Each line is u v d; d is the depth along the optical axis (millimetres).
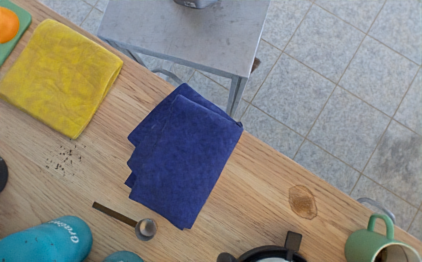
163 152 495
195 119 498
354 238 484
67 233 440
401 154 1424
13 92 521
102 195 517
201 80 1471
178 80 633
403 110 1452
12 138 530
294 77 1473
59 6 1522
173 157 494
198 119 497
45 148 528
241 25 697
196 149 495
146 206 501
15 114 536
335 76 1475
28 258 377
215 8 703
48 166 523
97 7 1521
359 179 1408
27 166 523
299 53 1490
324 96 1461
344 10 1521
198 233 509
